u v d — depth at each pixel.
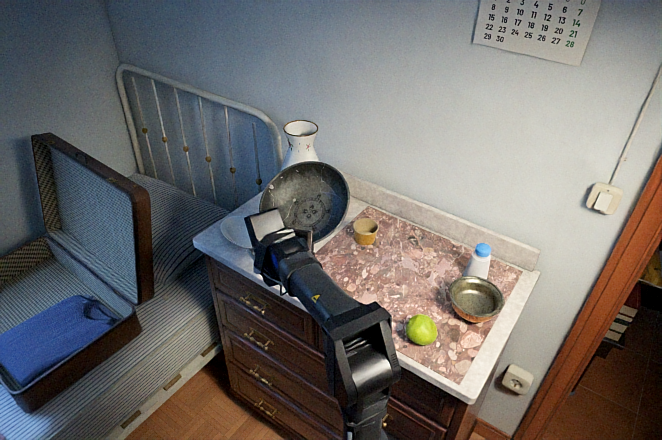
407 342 1.080
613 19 0.910
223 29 1.545
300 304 1.178
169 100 1.924
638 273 1.141
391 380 0.642
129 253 1.531
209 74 1.698
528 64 1.048
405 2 1.142
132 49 1.898
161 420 1.832
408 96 1.270
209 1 1.518
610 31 0.924
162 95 1.936
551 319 1.360
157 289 1.718
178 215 1.844
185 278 1.757
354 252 1.318
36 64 1.728
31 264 1.765
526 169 1.177
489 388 1.665
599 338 1.295
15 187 1.834
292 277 0.734
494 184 1.251
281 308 1.286
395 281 1.233
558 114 1.065
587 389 1.982
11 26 1.610
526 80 1.069
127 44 1.901
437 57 1.166
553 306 1.333
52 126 1.868
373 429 0.701
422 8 1.125
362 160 1.479
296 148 1.340
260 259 0.834
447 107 1.219
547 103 1.067
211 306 1.671
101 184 1.501
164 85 1.893
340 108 1.427
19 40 1.649
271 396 1.636
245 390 1.750
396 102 1.301
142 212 1.357
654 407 1.916
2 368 1.418
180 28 1.665
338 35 1.301
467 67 1.134
